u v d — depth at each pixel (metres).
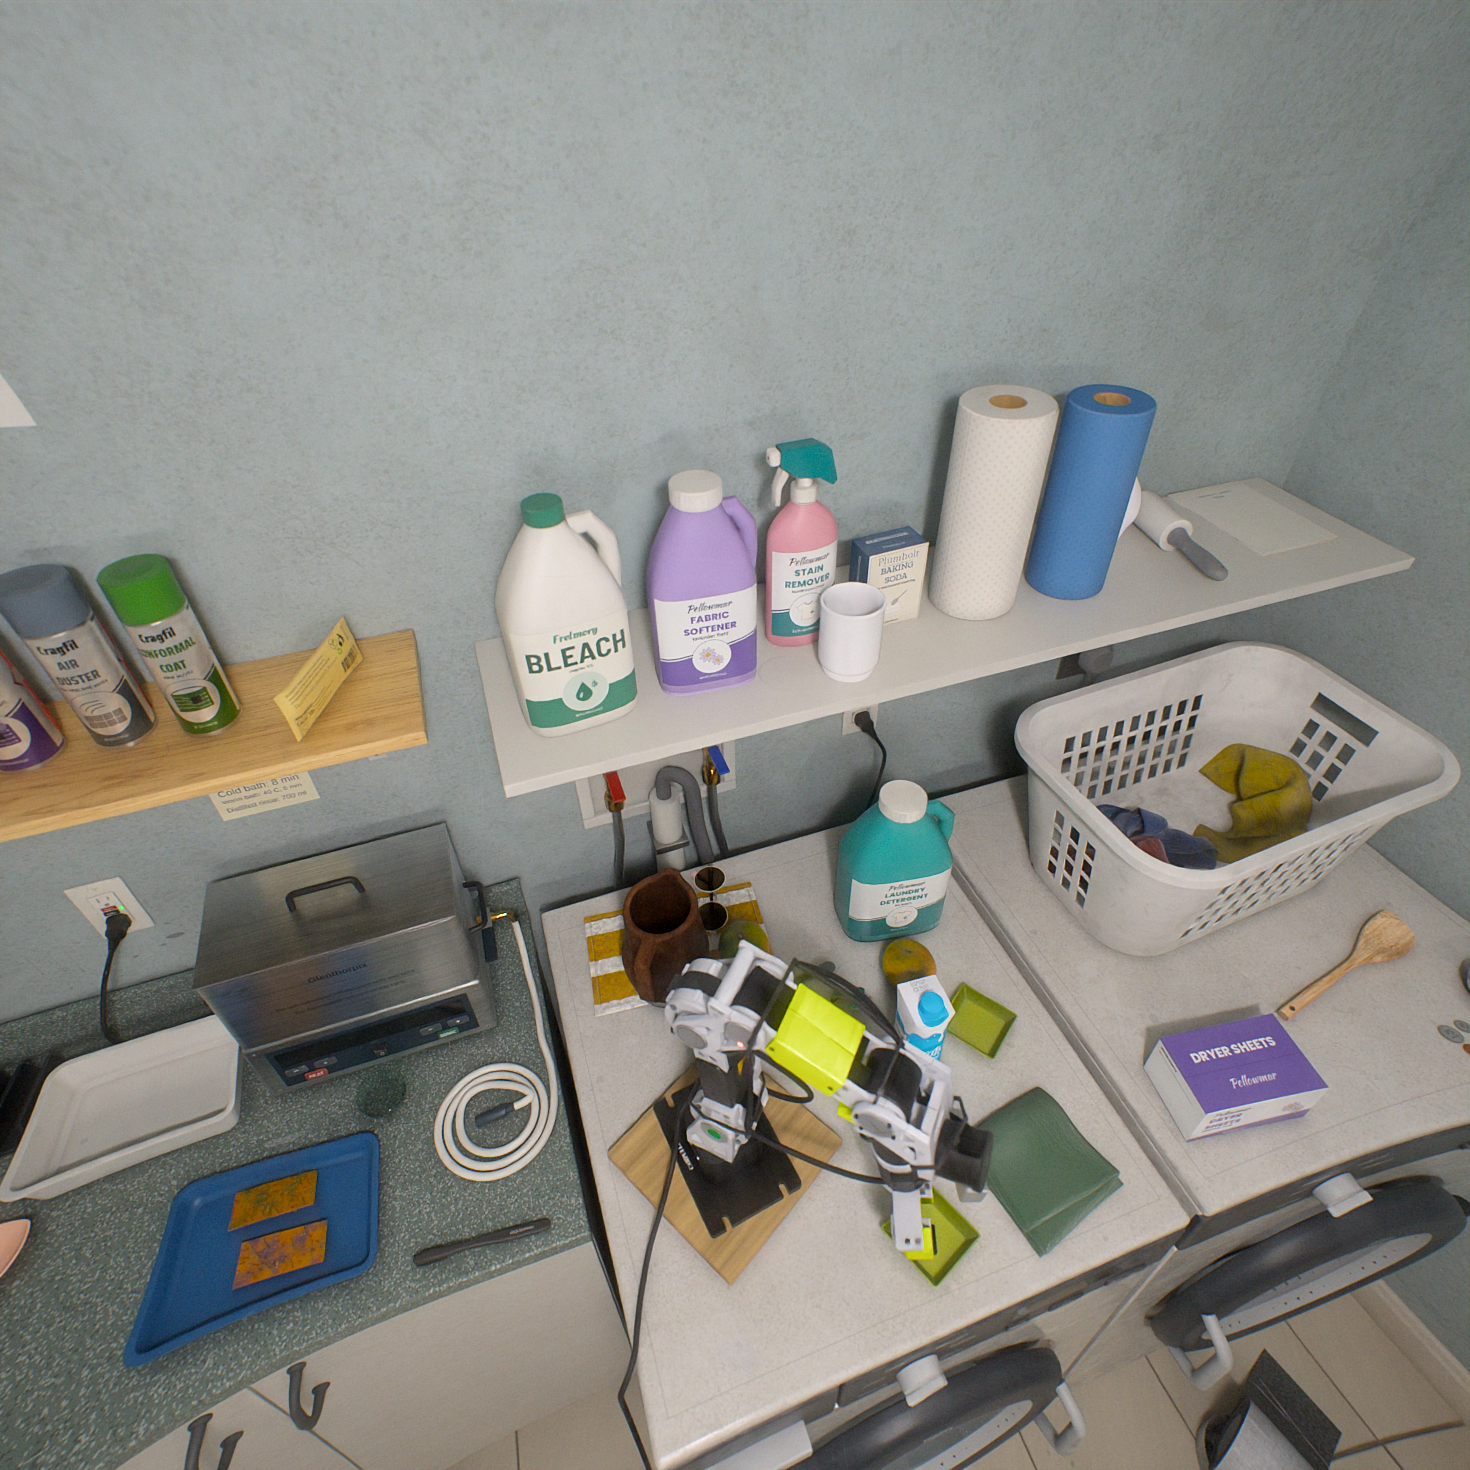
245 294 0.851
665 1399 0.927
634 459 1.092
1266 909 1.387
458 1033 1.312
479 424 1.003
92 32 0.736
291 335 0.886
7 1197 1.143
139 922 1.274
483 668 1.128
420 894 1.180
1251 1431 1.545
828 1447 1.102
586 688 0.988
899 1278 1.007
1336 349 1.376
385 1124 1.239
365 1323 1.065
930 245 1.052
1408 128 1.186
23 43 0.734
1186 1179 1.084
